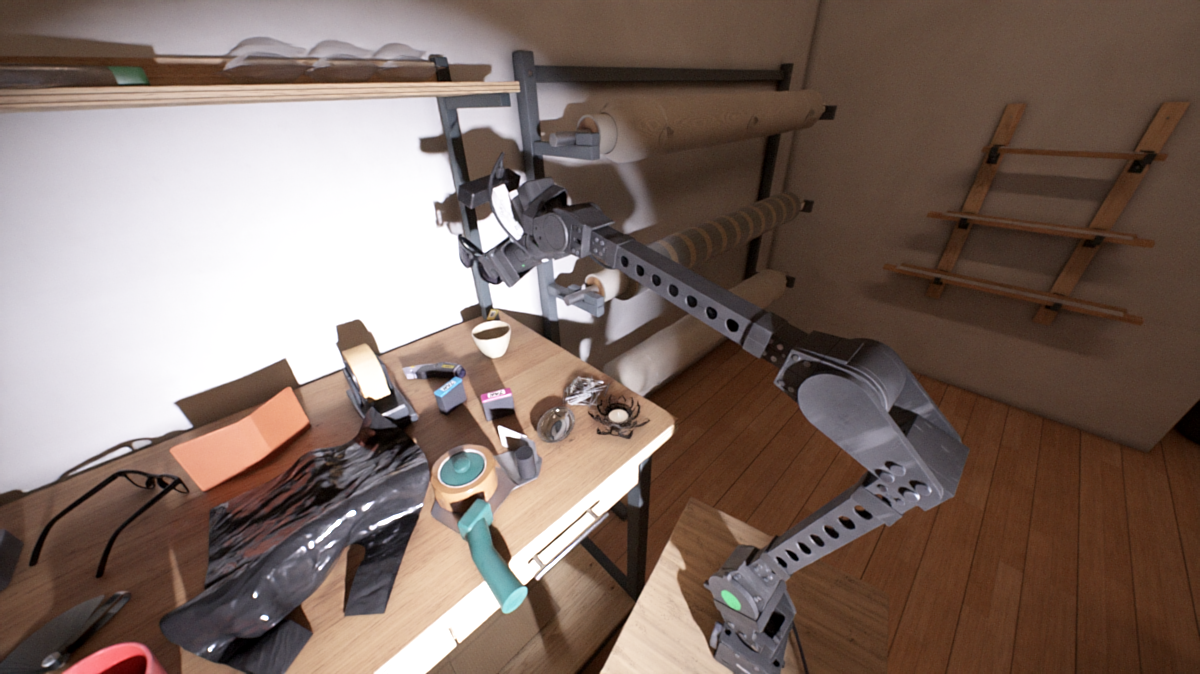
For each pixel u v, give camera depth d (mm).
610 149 1075
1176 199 1476
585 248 544
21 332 658
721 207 2064
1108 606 1262
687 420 2063
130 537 633
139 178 688
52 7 575
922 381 2260
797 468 1775
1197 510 1527
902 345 2332
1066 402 1904
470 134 1053
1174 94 1400
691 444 1921
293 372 961
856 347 353
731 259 2349
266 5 720
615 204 1520
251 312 863
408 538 613
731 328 440
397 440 771
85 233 668
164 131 689
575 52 1180
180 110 694
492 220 1186
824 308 2585
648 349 1598
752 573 544
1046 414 1974
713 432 1983
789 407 2118
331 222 907
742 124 1393
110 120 646
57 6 577
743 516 1585
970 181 1867
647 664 623
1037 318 1856
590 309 1221
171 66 632
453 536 615
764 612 549
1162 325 1608
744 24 1674
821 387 344
